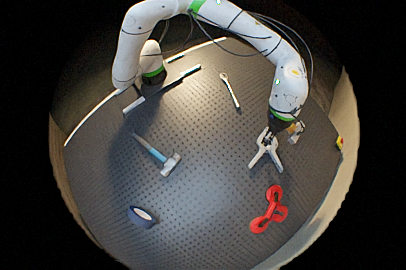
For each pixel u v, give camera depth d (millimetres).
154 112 728
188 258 424
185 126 691
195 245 460
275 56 341
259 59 919
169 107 738
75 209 816
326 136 653
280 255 392
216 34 2674
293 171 584
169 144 655
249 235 471
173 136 671
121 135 677
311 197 513
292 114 325
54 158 847
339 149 580
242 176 589
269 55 353
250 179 582
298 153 623
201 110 727
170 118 711
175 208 536
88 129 698
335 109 1456
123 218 497
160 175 595
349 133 628
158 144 655
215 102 746
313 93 1970
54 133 1071
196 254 436
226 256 426
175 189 571
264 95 769
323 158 596
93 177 574
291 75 273
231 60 900
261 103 744
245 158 622
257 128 682
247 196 552
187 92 778
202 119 705
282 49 313
